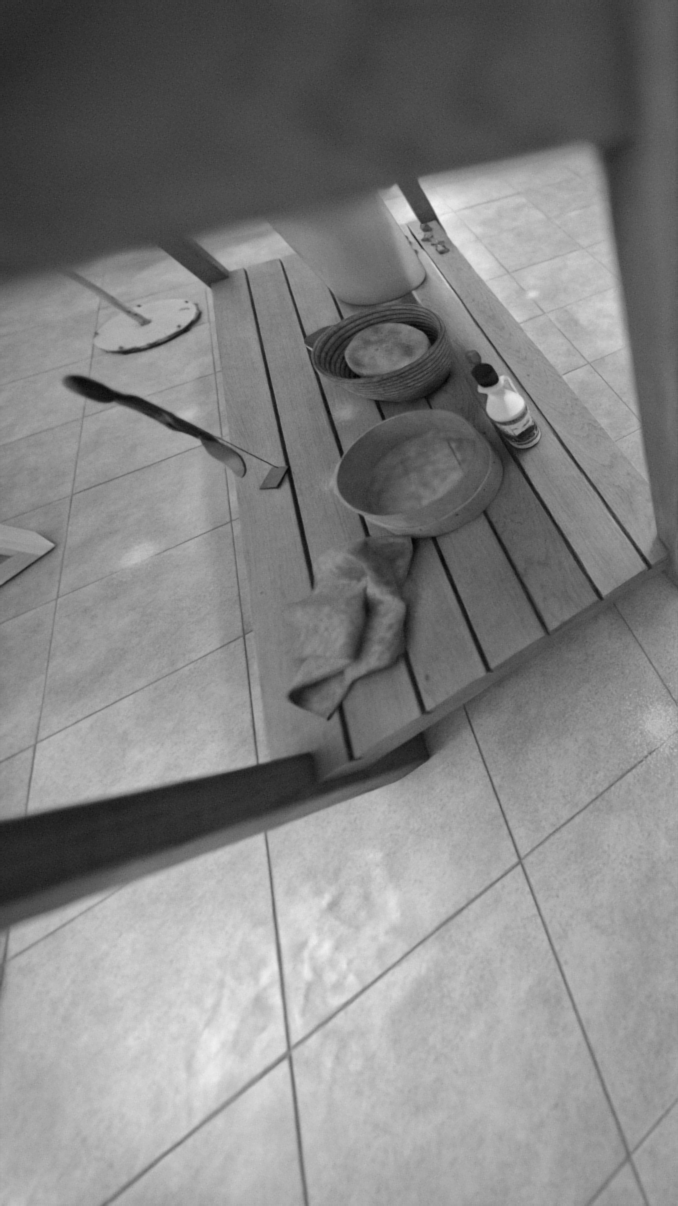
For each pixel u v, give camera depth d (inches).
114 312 48.22
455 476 23.49
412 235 43.72
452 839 21.55
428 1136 16.48
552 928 19.72
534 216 60.93
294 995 18.59
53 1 2.45
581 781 22.90
